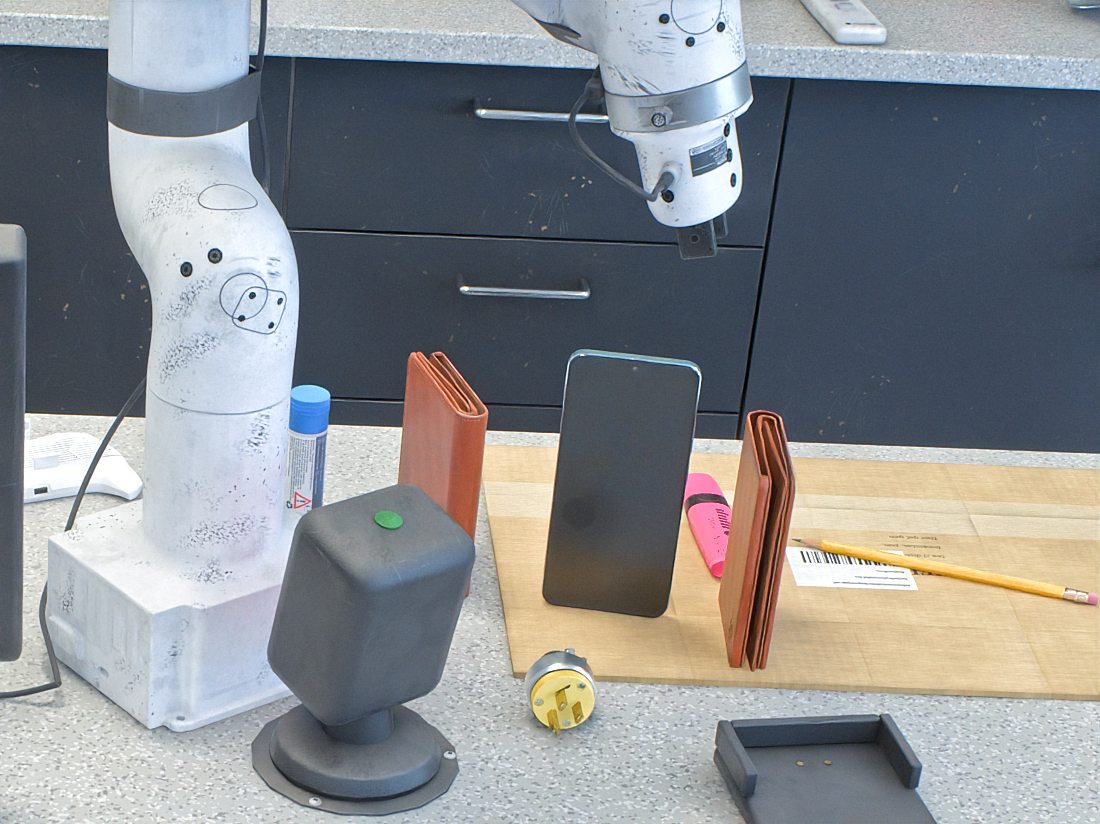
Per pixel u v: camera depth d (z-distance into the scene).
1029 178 2.936
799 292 3.000
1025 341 3.032
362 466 1.895
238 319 1.524
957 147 2.918
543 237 2.974
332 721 1.531
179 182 1.557
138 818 1.530
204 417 1.557
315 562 1.491
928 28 2.896
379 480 1.879
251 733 1.608
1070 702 1.678
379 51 2.828
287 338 1.551
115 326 3.013
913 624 1.740
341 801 1.549
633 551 1.710
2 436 1.380
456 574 1.503
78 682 1.646
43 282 2.986
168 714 1.608
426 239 2.965
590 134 2.907
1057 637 1.735
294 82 2.877
